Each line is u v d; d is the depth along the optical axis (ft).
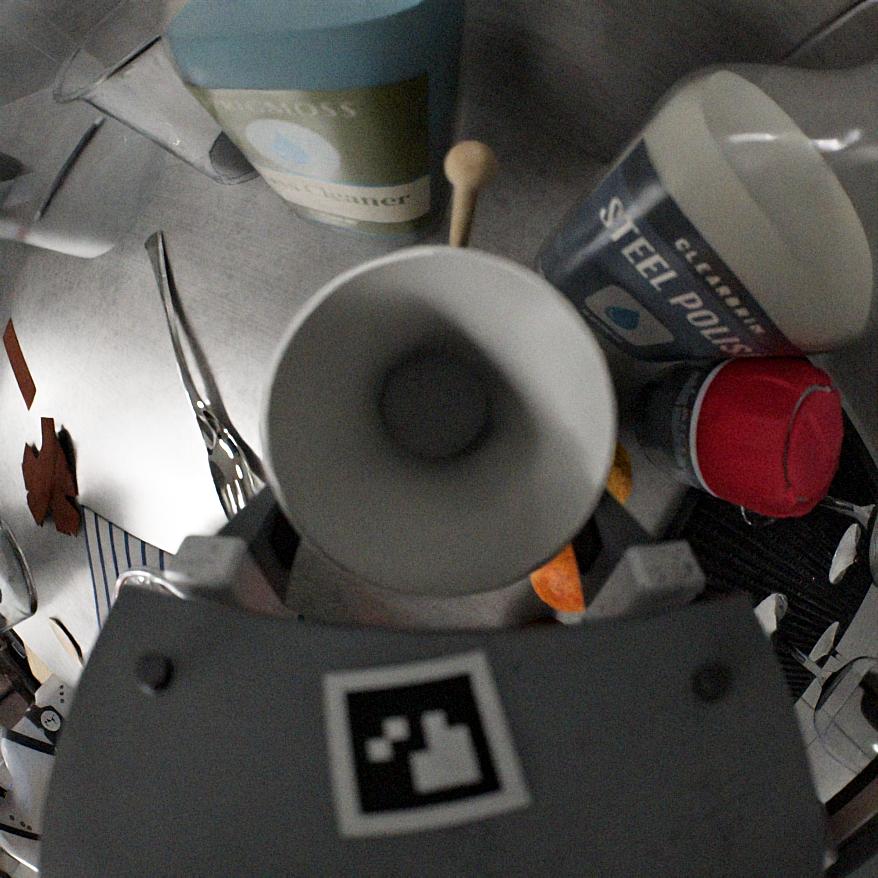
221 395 0.583
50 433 0.552
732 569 0.642
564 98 0.414
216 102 0.196
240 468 0.589
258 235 0.542
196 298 0.555
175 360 0.570
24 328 0.531
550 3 0.229
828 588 0.674
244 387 0.583
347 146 0.264
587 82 0.356
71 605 0.655
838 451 0.275
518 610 0.658
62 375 0.560
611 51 0.273
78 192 0.485
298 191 0.386
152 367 0.570
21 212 0.464
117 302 0.545
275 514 0.252
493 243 0.557
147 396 0.578
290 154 0.288
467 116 0.515
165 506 0.612
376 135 0.248
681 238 0.225
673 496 0.632
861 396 0.544
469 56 0.390
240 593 0.186
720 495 0.402
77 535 0.620
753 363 0.345
